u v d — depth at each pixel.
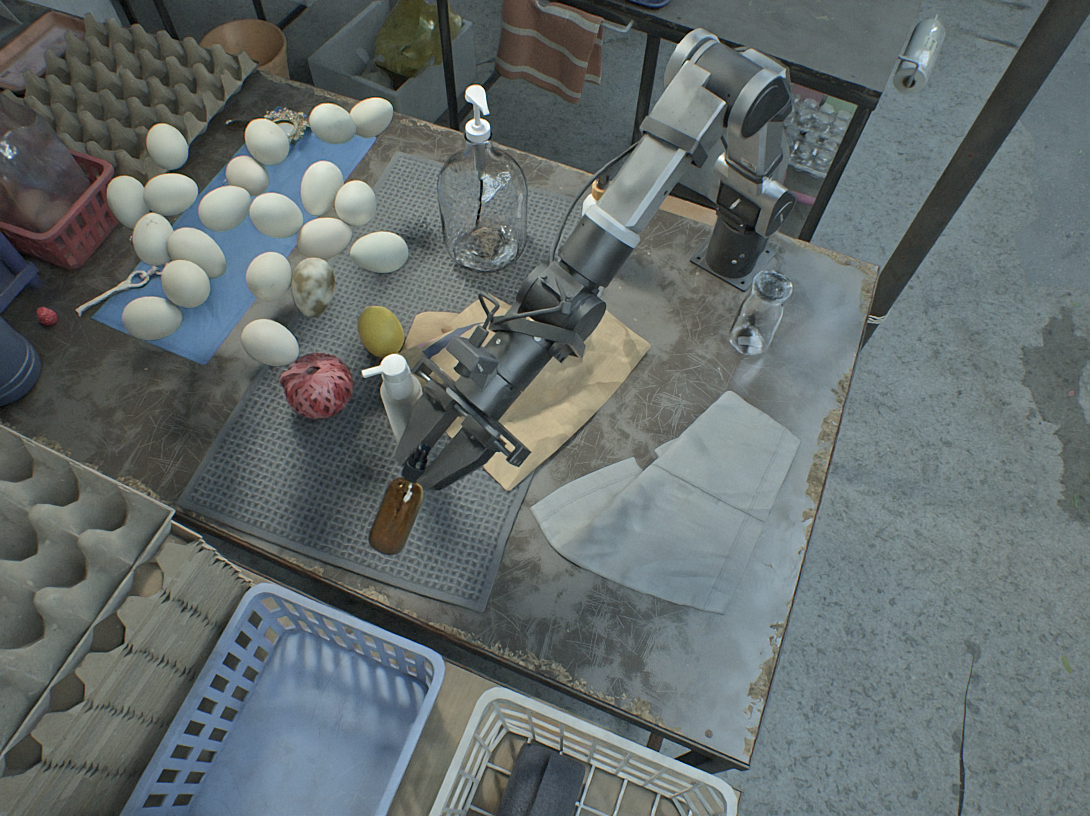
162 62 1.221
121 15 2.745
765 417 0.944
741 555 0.858
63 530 0.584
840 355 0.995
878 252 2.255
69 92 1.175
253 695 0.774
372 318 0.940
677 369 0.979
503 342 0.727
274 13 2.759
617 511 0.861
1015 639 1.706
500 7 2.796
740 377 0.975
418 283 1.035
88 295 1.020
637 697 0.784
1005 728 1.613
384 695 0.777
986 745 1.596
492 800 0.735
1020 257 2.258
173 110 1.179
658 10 1.541
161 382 0.956
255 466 0.899
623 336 0.983
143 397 0.945
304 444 0.915
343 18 2.749
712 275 1.055
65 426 0.923
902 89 1.624
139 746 0.686
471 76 2.560
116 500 0.619
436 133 1.182
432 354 0.904
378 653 0.801
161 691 0.686
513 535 0.867
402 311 1.012
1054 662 1.682
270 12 2.761
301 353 0.977
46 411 0.933
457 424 0.924
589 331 0.757
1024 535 1.828
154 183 0.838
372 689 0.779
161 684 0.681
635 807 0.734
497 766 0.750
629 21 1.570
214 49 1.183
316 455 0.908
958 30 2.793
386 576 0.838
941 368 2.059
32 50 1.261
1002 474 1.907
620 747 0.661
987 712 1.628
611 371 0.967
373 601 0.829
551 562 0.853
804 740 1.597
